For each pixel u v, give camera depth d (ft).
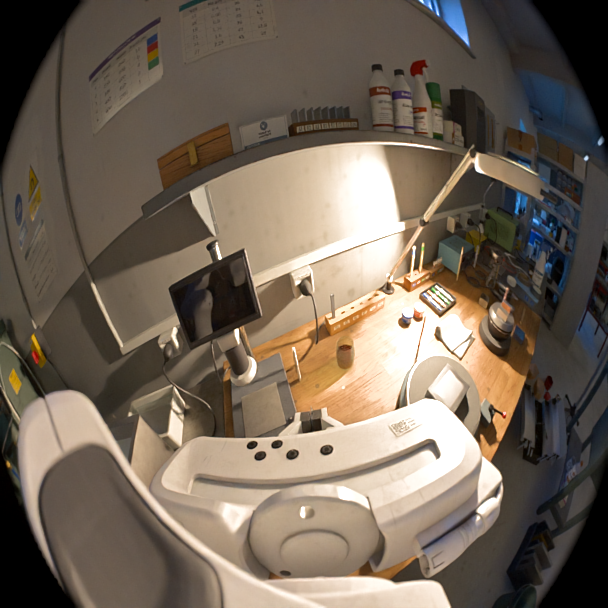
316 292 2.460
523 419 1.971
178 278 1.728
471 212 3.134
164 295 1.722
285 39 1.089
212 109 1.209
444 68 1.508
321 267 2.336
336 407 1.667
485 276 2.406
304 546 0.174
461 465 0.176
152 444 0.990
